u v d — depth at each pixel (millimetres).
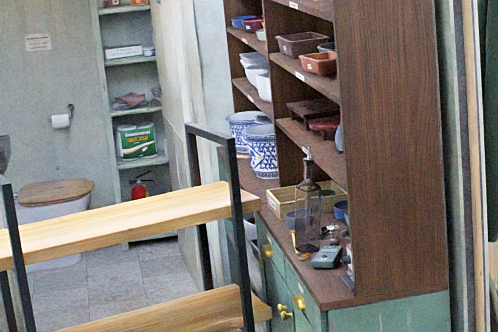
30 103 5880
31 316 3051
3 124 5875
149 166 6101
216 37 4497
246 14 4447
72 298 5255
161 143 6084
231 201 3330
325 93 2726
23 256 3010
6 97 5845
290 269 3052
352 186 2600
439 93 2593
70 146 5981
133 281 5432
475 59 2570
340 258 2981
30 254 3050
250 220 4582
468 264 2693
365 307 2684
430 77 2577
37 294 5356
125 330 3403
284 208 3390
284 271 3167
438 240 2681
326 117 3261
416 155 2616
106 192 6084
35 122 5910
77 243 3116
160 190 6146
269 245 3392
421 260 2684
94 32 5613
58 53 5849
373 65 2540
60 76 5880
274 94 3529
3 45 5777
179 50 4627
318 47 3163
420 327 2730
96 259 5846
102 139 6010
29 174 5969
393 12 2520
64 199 5599
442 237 2681
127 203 3478
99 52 5643
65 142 5970
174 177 5469
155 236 5941
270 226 3347
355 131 2569
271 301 3577
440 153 2630
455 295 2775
